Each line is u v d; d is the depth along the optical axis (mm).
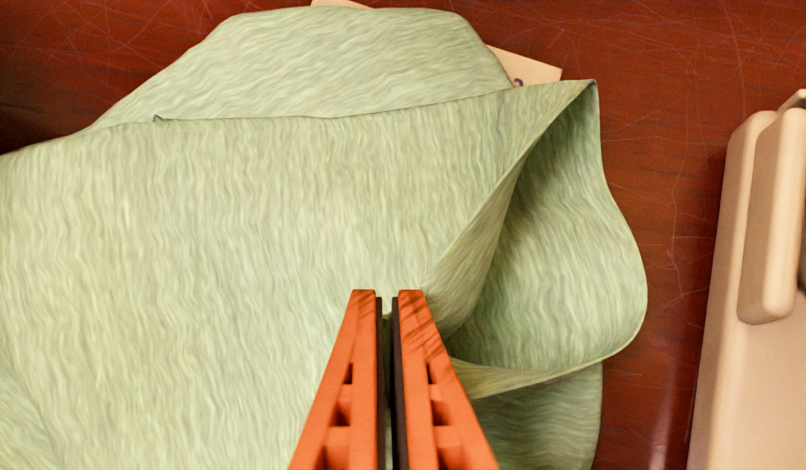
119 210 175
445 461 83
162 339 177
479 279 140
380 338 105
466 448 81
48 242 169
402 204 176
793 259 157
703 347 183
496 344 180
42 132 210
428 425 85
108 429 170
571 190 191
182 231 177
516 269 175
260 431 177
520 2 219
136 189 177
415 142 186
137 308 176
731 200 186
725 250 182
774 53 214
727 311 174
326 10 196
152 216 177
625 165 206
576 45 215
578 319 177
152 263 177
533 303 177
